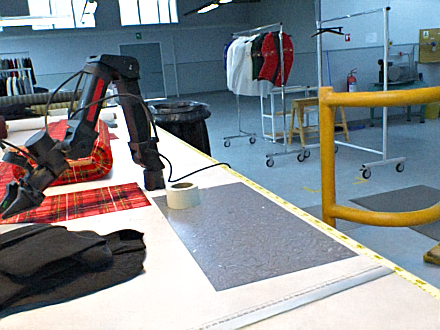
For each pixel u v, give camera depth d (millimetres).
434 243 2796
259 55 5023
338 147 5796
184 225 995
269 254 814
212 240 899
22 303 688
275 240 873
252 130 7721
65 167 1104
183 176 1403
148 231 979
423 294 644
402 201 3579
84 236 829
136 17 15938
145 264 817
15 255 719
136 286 738
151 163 1254
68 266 765
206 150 3189
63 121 2018
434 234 2914
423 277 2401
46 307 695
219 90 17445
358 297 650
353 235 3018
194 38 16691
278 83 5033
